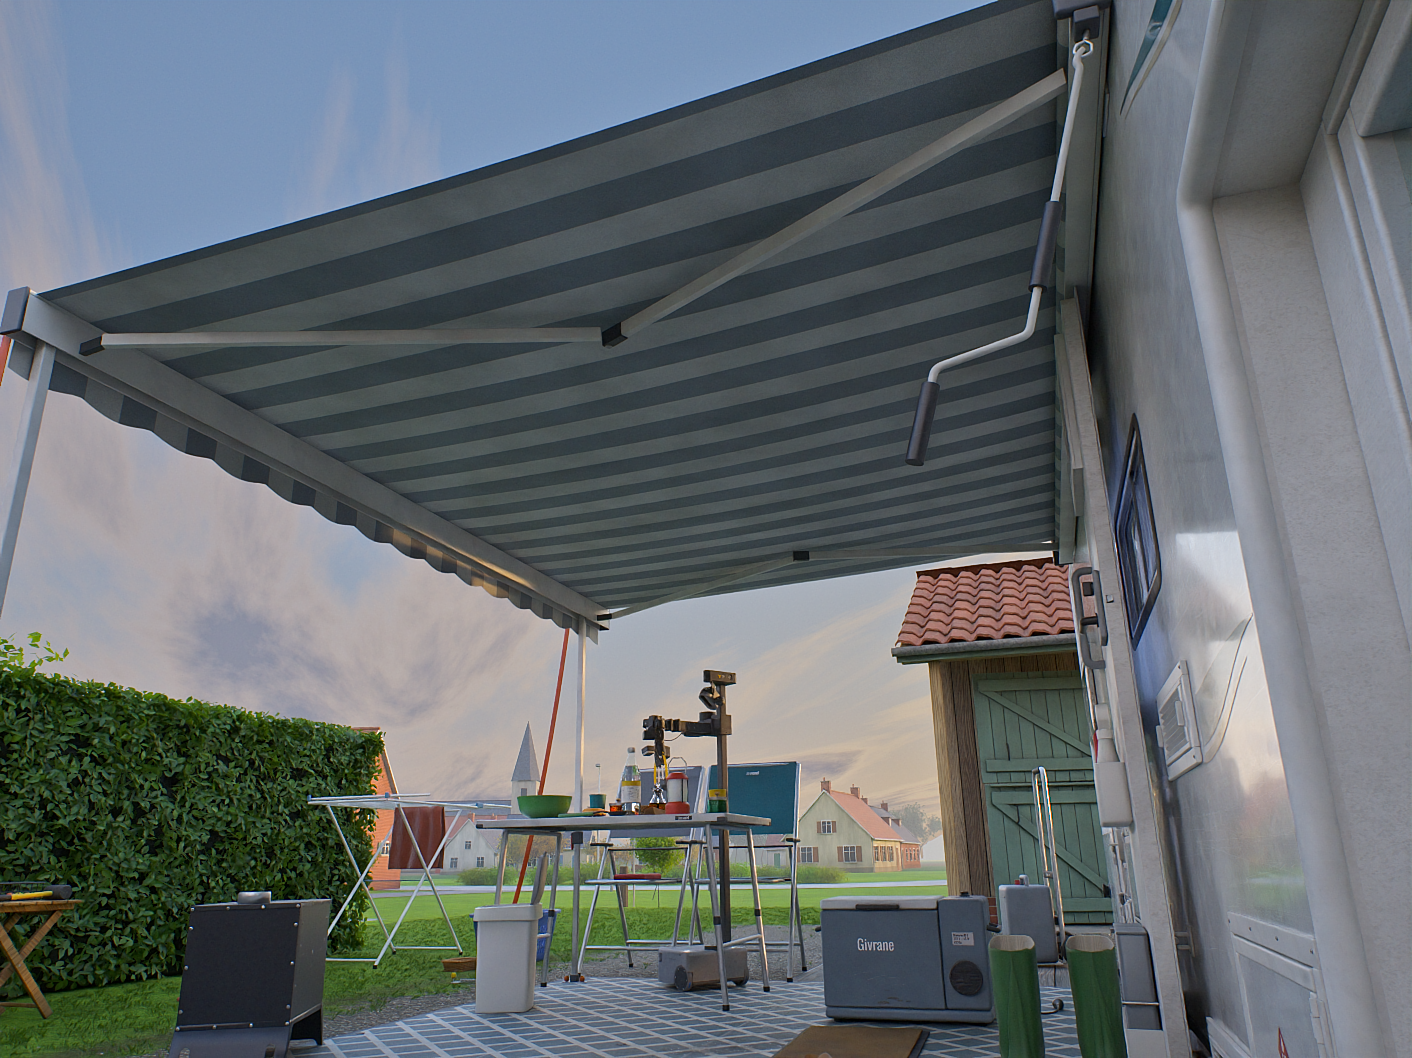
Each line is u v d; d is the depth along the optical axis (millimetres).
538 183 2100
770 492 3833
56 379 2481
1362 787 1035
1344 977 988
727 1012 3656
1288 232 1226
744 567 4776
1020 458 3767
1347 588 1092
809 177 2153
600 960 5659
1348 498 1118
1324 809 1034
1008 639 7786
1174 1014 1941
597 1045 3038
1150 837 2042
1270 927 1247
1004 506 4258
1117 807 2183
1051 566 10028
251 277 2359
